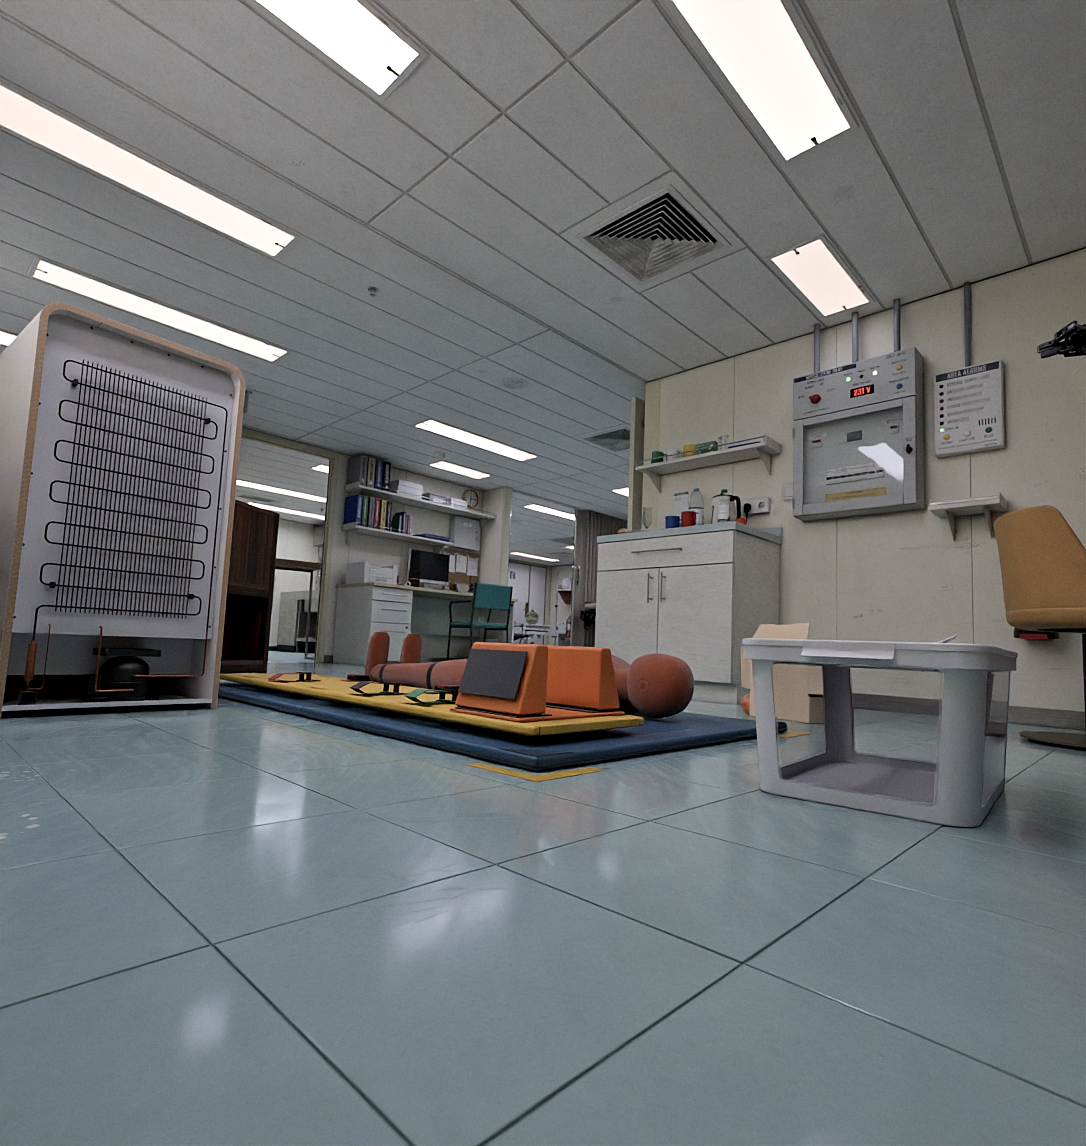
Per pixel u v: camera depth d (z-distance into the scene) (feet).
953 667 3.100
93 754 4.005
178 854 2.274
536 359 13.425
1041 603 6.750
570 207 8.715
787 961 1.676
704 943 1.757
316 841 2.488
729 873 2.331
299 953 1.602
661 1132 1.064
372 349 13.270
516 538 35.986
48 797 2.967
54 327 5.774
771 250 9.443
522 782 3.768
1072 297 9.176
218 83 7.024
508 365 13.770
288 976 1.492
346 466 20.959
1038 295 9.450
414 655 10.212
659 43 6.325
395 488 21.548
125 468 6.174
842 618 10.942
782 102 6.915
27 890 1.927
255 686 8.368
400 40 6.402
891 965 1.682
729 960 1.667
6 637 5.358
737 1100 1.147
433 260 10.099
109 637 6.438
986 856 2.685
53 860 2.178
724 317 11.391
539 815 3.034
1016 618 7.085
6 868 2.094
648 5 5.969
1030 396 9.394
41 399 5.687
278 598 32.701
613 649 12.026
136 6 6.247
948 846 2.803
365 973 1.520
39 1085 1.124
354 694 6.172
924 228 8.831
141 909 1.818
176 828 2.572
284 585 32.947
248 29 6.394
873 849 2.705
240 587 9.998
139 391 6.241
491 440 18.860
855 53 6.360
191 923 1.750
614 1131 1.061
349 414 17.195
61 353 5.808
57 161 8.339
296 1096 1.109
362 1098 1.120
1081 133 7.234
